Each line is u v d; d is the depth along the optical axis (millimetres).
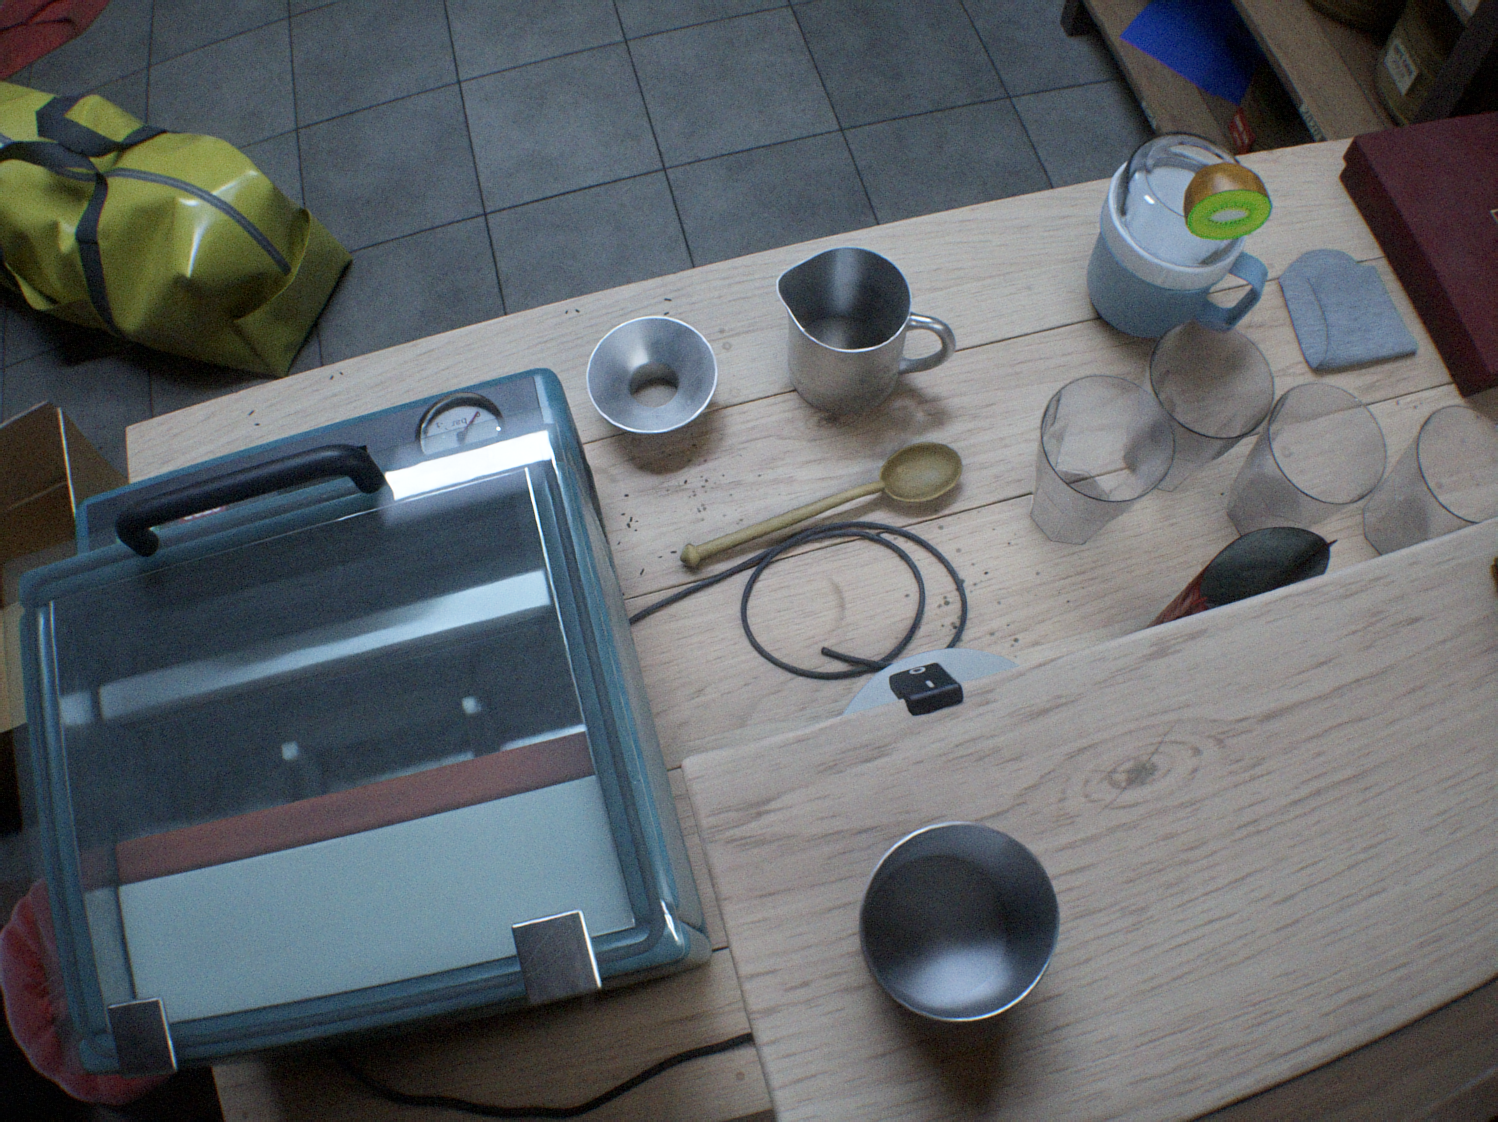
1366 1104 268
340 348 1867
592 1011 742
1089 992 345
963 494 848
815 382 835
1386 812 359
